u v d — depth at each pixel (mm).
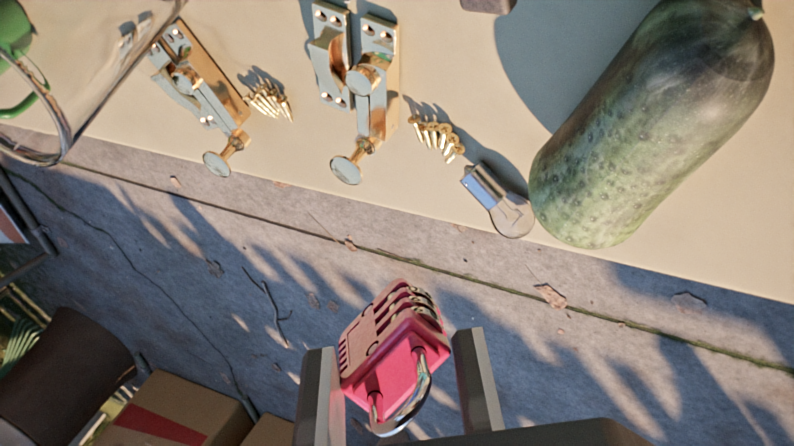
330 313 2340
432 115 492
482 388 239
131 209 2495
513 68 441
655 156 366
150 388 3215
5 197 2884
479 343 259
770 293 459
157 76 572
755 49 331
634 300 1704
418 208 557
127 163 2323
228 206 2218
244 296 2521
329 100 518
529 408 2172
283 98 540
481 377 244
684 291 1619
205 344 2905
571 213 410
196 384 3183
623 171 378
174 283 2696
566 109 442
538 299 1852
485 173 489
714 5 334
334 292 2253
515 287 1863
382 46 466
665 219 460
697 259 468
